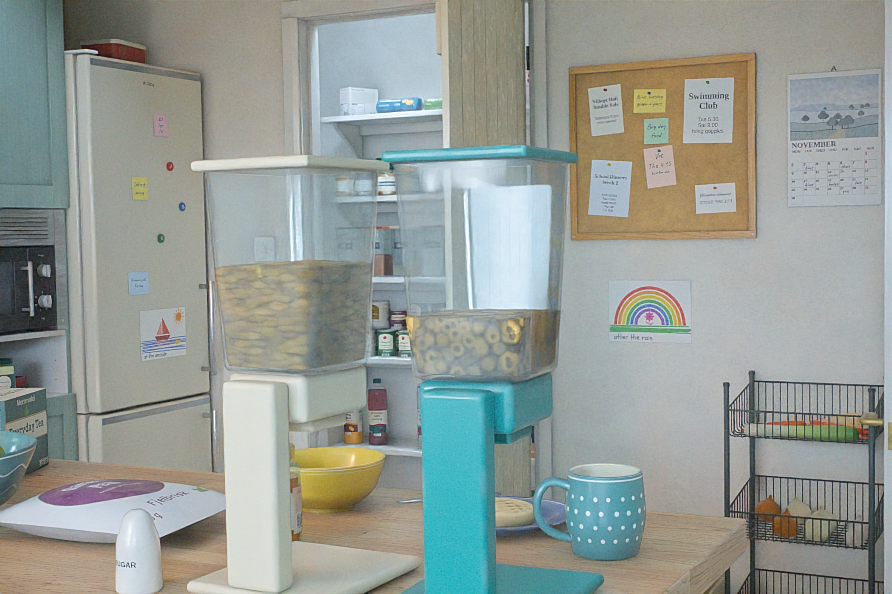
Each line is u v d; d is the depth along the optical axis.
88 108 4.018
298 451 1.639
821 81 3.570
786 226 3.641
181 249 4.433
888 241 2.661
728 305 3.731
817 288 3.612
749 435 3.395
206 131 4.555
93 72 4.030
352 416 5.065
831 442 3.619
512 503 1.478
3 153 3.828
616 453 3.917
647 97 3.796
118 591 1.208
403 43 5.073
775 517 3.434
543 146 3.949
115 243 4.129
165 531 1.357
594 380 3.936
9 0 3.844
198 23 4.543
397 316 5.043
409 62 5.066
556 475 4.012
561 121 3.935
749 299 3.702
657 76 3.779
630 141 3.828
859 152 3.535
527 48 3.963
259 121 4.448
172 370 4.395
